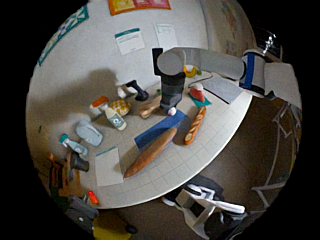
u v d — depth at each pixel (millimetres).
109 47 344
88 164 299
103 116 598
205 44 682
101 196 177
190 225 91
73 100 383
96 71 406
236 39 695
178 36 514
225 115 356
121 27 266
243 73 117
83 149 341
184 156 285
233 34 568
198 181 671
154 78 735
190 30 487
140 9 179
